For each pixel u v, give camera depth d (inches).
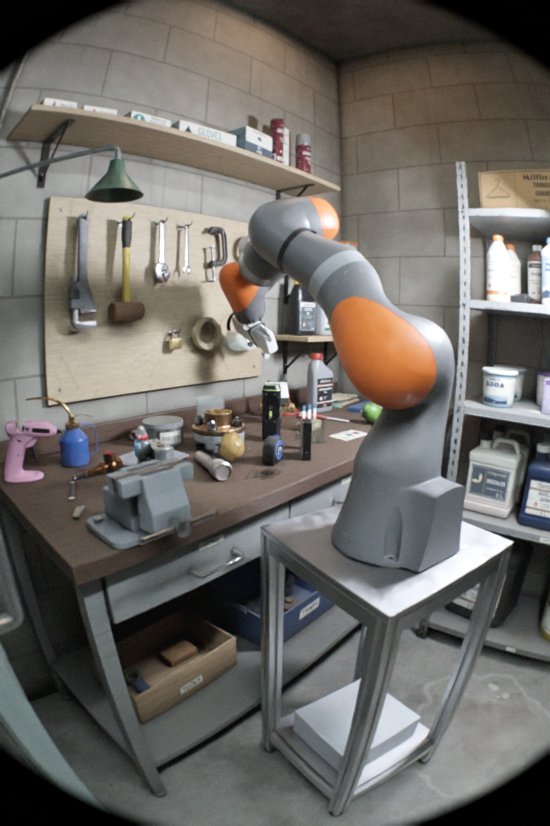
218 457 47.32
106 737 41.87
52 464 42.79
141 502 27.02
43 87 35.45
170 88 49.01
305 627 58.82
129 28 40.29
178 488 28.26
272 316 72.23
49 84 35.87
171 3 42.94
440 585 27.35
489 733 41.20
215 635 51.51
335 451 50.05
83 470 41.61
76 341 46.94
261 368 72.07
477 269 67.44
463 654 34.88
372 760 35.41
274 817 31.52
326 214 36.93
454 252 69.57
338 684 55.74
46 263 42.31
